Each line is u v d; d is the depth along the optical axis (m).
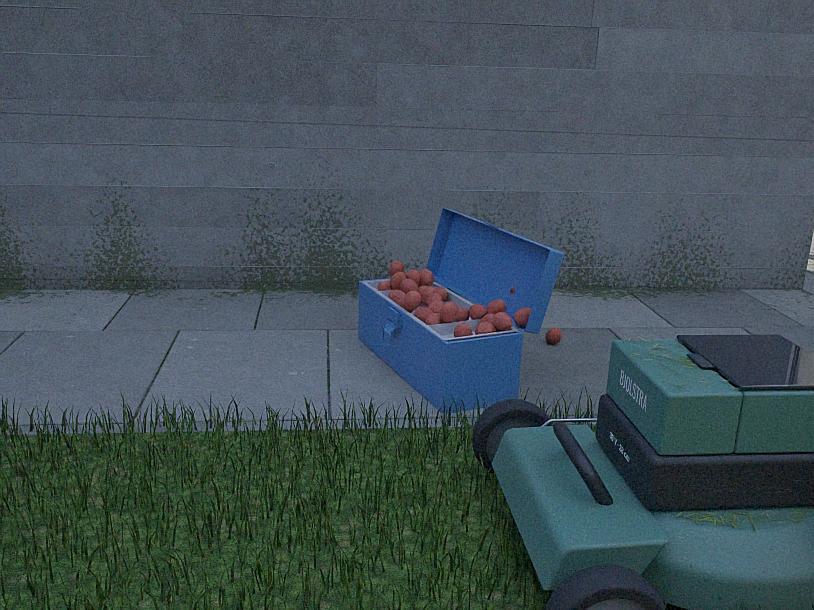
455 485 1.314
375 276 2.532
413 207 2.475
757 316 2.387
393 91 2.363
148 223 2.407
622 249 2.588
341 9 2.279
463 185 2.471
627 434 1.121
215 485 1.254
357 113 2.372
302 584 1.065
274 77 2.316
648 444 1.073
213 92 2.312
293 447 1.504
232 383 1.787
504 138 2.439
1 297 2.348
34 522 1.238
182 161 2.363
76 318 2.185
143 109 2.307
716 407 1.025
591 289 2.619
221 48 2.279
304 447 1.505
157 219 2.407
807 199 2.600
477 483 1.318
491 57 2.362
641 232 2.577
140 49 2.258
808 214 2.617
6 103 2.265
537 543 1.067
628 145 2.485
